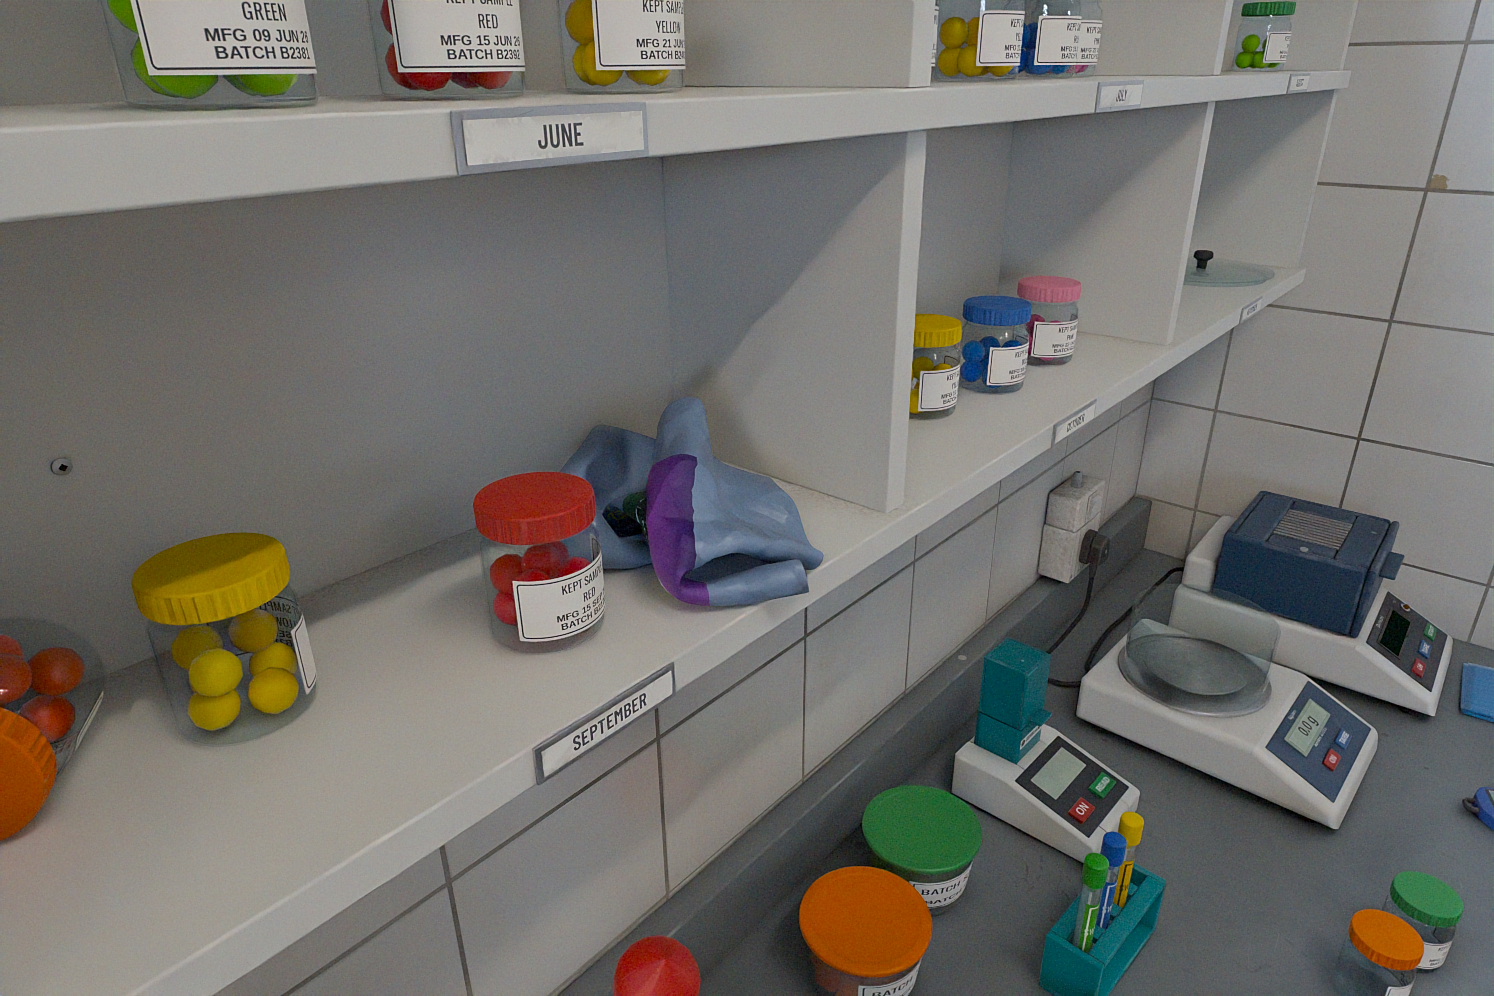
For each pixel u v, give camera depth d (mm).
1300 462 1455
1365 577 1203
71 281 386
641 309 630
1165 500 1613
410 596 497
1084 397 782
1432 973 879
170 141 233
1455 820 1056
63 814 353
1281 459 1472
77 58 368
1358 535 1284
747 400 628
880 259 527
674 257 630
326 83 441
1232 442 1511
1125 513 1576
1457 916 851
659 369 658
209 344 432
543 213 551
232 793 362
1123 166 895
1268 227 1267
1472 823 1052
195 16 269
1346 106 1276
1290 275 1221
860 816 1052
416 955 642
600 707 410
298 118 255
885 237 520
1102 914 849
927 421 733
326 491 494
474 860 660
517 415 575
